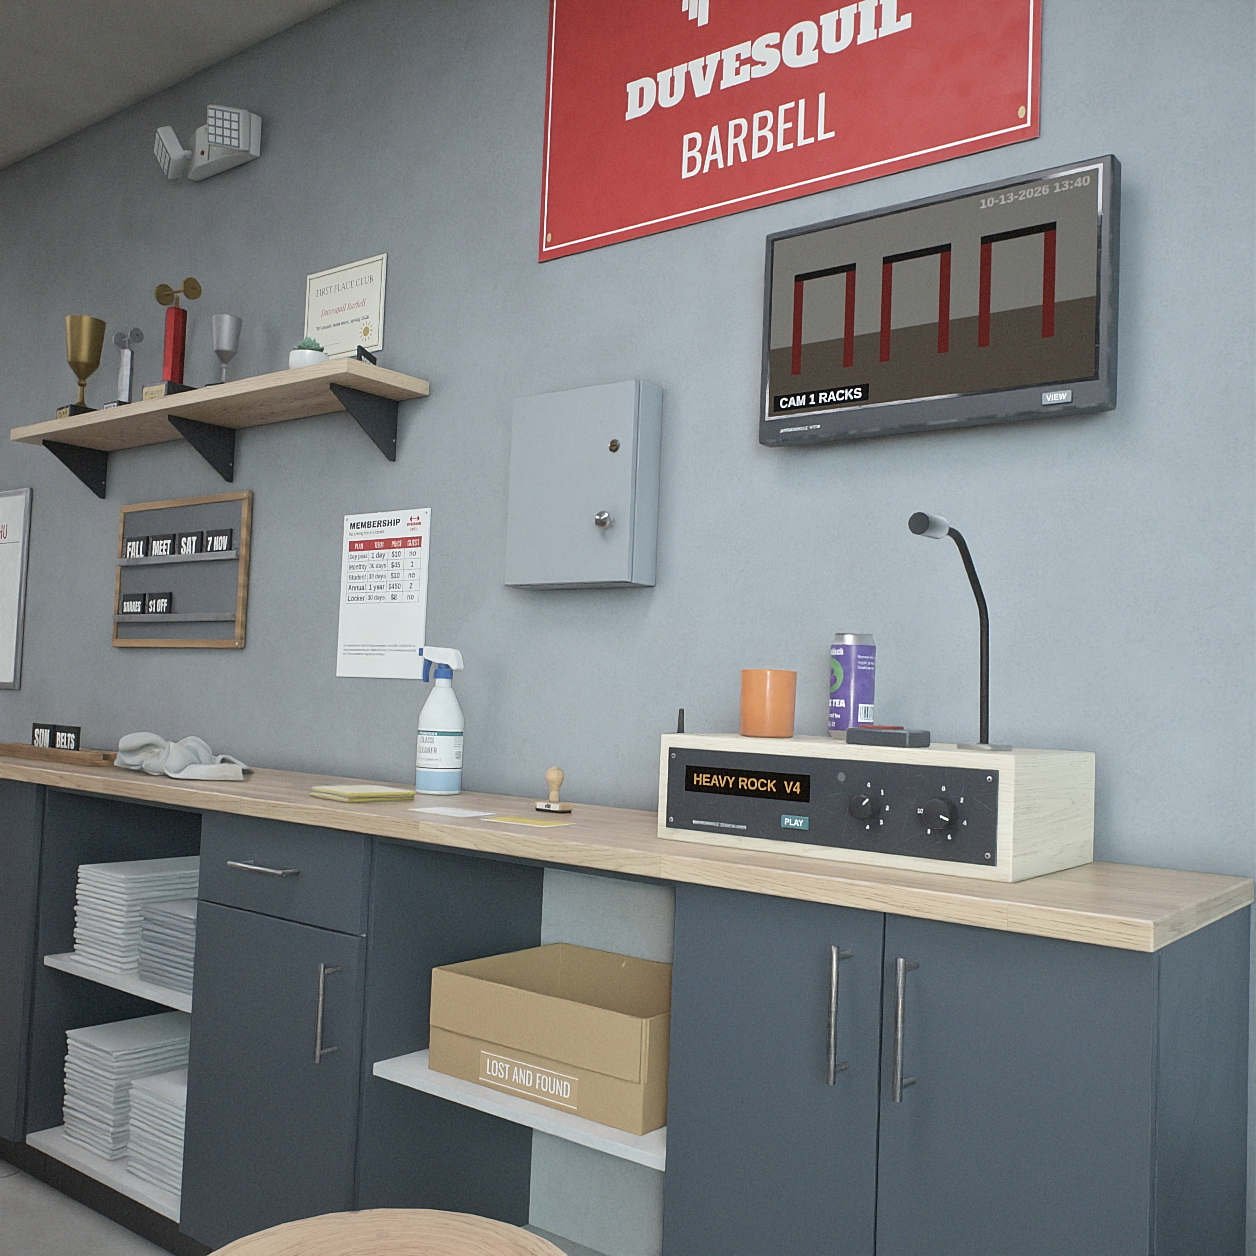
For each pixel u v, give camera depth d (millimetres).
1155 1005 1240
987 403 1765
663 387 2220
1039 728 1761
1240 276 1635
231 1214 2133
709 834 1699
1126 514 1706
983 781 1460
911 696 1886
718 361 2149
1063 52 1803
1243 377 1624
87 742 3371
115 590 3297
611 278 2312
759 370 2095
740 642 2084
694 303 2189
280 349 2940
